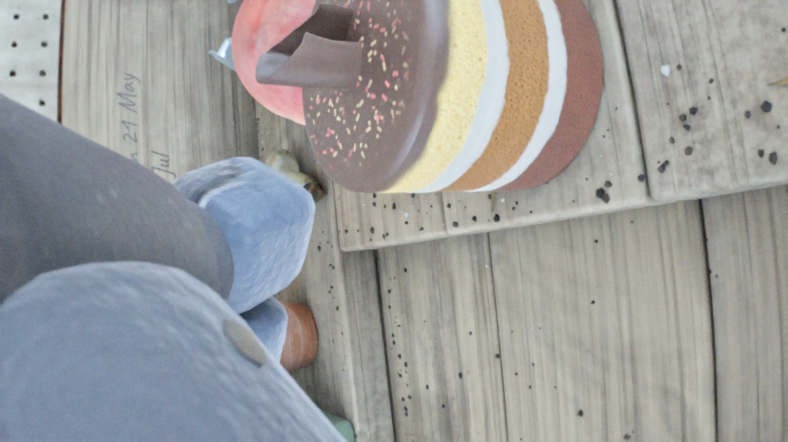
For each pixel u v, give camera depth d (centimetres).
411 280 34.8
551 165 19.7
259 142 47.6
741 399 17.6
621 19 17.9
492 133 16.9
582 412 23.9
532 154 18.6
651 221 20.7
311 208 6.9
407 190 18.8
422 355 34.3
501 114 16.7
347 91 18.4
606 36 18.4
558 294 25.0
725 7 14.6
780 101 13.5
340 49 17.1
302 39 17.6
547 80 17.1
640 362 21.3
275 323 7.7
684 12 15.8
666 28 16.4
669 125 16.7
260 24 24.5
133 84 43.1
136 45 43.5
